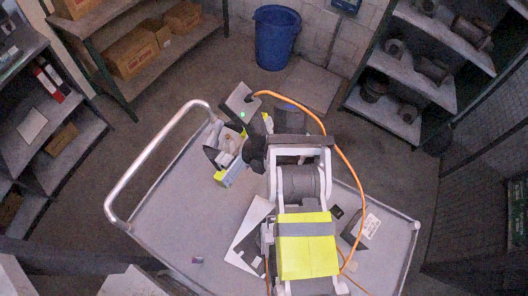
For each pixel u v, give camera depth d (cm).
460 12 106.3
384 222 52.0
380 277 51.3
